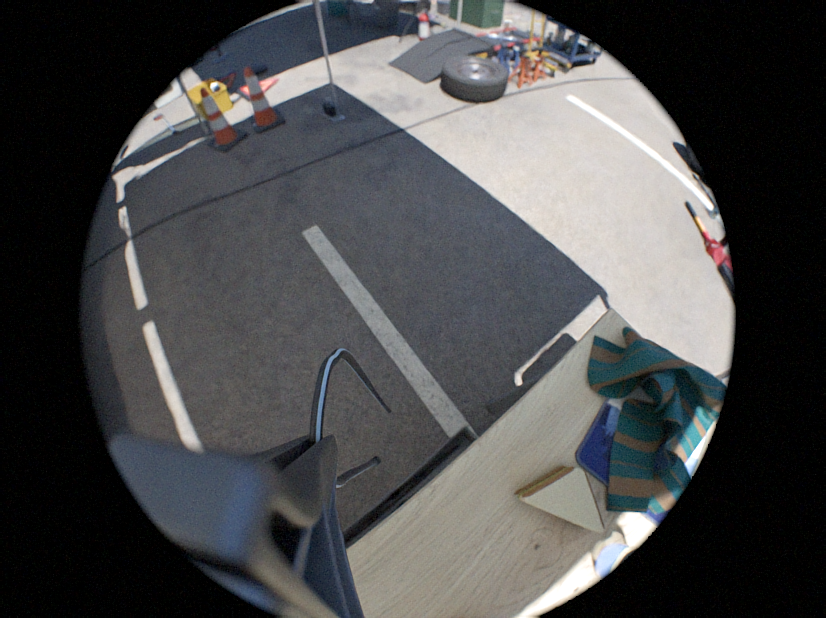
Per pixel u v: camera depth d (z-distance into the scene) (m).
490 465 0.396
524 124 2.136
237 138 2.088
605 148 2.030
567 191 1.809
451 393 1.276
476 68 2.273
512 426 0.418
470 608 0.316
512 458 0.399
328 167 1.921
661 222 1.709
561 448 0.402
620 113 2.293
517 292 1.489
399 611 0.317
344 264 1.576
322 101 2.313
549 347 1.360
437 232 1.663
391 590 0.329
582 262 1.568
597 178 1.873
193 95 2.332
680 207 1.780
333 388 1.291
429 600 0.323
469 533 0.359
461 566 0.341
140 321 1.444
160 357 1.355
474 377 1.305
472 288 1.502
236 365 1.339
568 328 1.400
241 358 1.354
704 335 1.366
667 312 1.429
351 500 1.099
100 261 1.644
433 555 0.348
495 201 1.765
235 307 1.472
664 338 1.366
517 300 1.469
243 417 1.236
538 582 0.326
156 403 1.255
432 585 0.332
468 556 0.346
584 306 1.451
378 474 1.141
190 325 1.431
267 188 1.849
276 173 1.912
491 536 0.356
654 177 1.906
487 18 2.999
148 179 1.976
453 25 3.174
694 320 1.406
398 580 0.335
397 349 1.366
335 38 3.005
